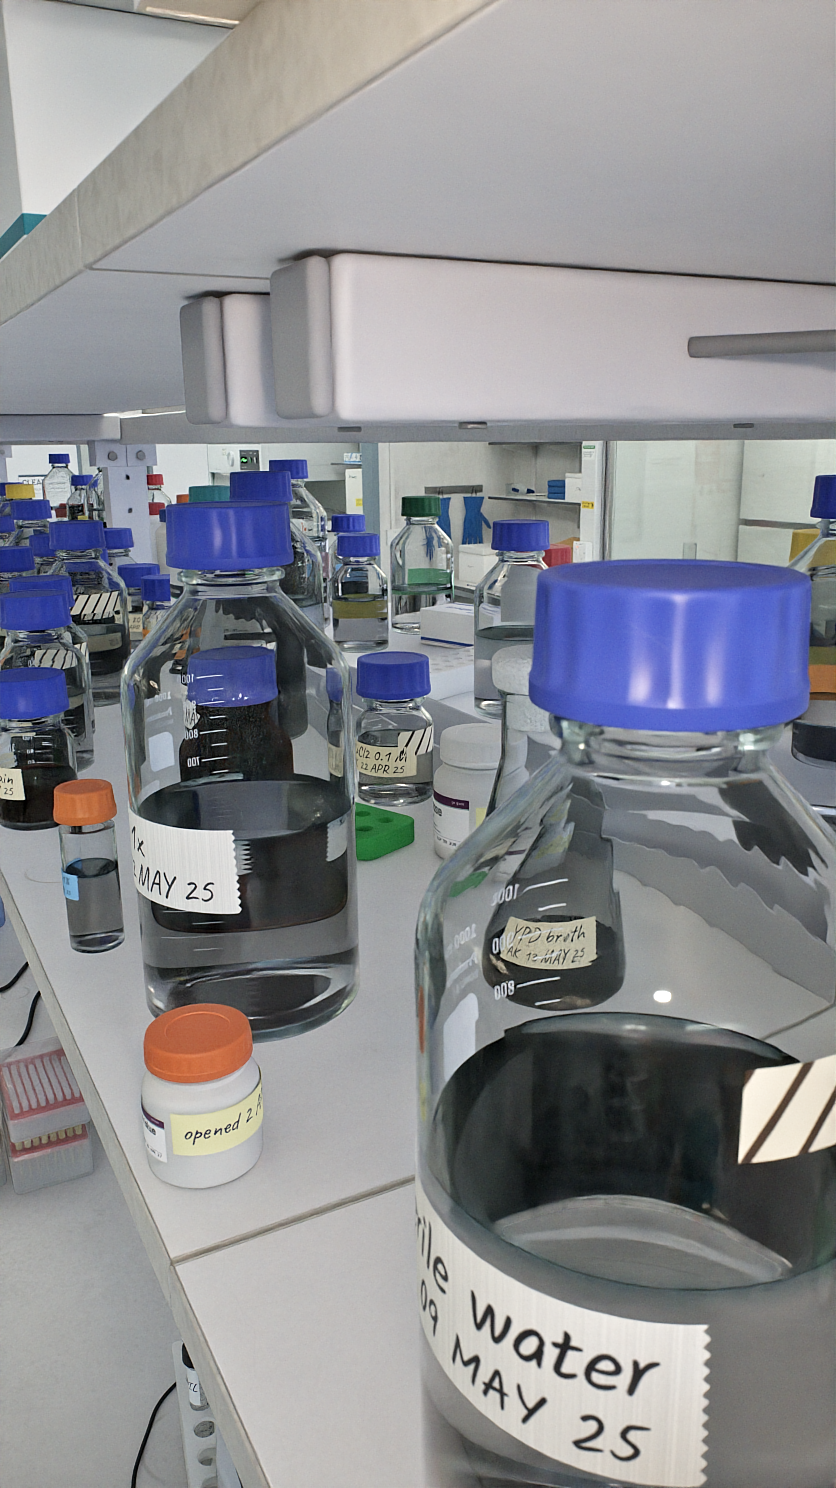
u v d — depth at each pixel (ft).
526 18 0.378
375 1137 1.370
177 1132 1.252
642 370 0.971
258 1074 1.314
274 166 0.578
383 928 1.954
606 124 0.508
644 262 0.916
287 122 0.511
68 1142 3.972
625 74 0.438
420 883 2.150
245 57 0.545
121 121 1.298
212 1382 1.038
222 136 0.587
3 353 1.745
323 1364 1.035
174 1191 1.276
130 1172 1.311
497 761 2.178
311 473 26.959
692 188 0.643
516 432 2.420
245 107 0.554
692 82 0.449
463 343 0.887
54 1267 3.584
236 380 1.069
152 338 1.527
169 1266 1.170
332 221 0.726
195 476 18.360
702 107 0.484
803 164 0.589
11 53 1.231
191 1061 1.238
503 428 2.464
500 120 0.500
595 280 0.930
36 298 1.099
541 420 0.950
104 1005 1.700
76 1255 3.636
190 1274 1.149
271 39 0.515
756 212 0.715
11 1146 3.945
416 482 20.478
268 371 1.080
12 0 1.220
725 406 1.023
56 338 1.508
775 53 0.417
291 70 0.500
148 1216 1.236
